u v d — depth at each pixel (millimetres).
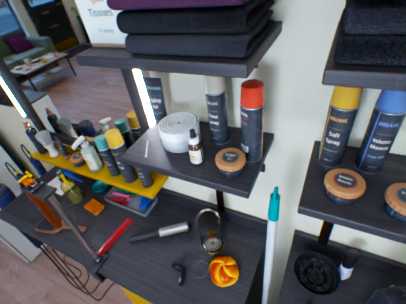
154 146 713
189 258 931
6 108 1373
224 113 622
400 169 535
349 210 478
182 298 831
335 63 330
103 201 1205
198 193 1043
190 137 588
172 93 765
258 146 581
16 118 1396
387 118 451
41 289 1789
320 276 750
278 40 537
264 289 848
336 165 558
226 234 985
